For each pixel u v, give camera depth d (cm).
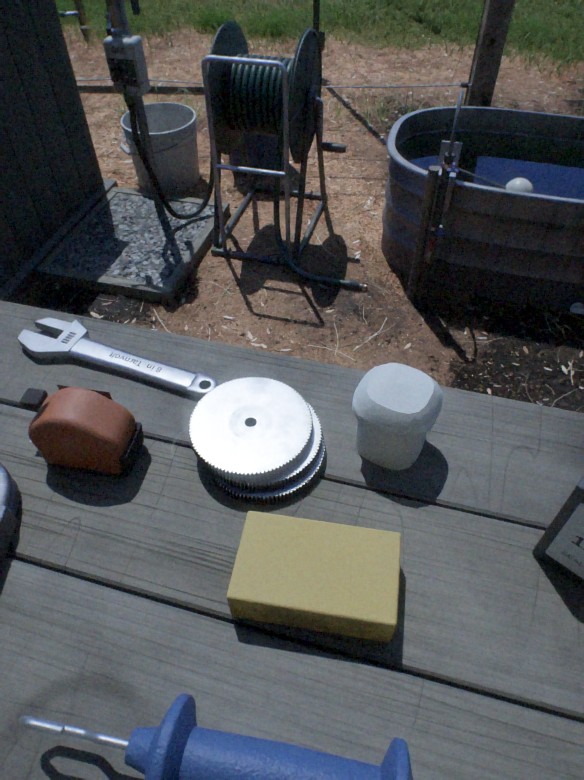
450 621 38.8
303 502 45.1
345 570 37.6
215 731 31.2
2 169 184.2
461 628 38.4
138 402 52.1
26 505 45.1
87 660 37.2
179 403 52.0
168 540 43.0
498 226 174.3
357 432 47.1
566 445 48.5
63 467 47.4
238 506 44.9
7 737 34.3
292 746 30.6
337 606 36.0
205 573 41.2
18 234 197.6
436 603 39.6
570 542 38.3
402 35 369.9
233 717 35.0
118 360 54.2
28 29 182.4
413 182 178.9
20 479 46.7
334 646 37.9
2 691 36.0
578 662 36.9
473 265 186.4
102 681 36.4
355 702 35.5
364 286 196.1
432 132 210.4
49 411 43.1
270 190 240.8
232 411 47.2
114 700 35.6
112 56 168.9
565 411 51.0
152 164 212.0
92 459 45.2
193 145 235.5
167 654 37.5
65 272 199.1
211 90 175.2
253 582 37.1
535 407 51.3
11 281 196.8
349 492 45.6
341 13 399.5
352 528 39.6
